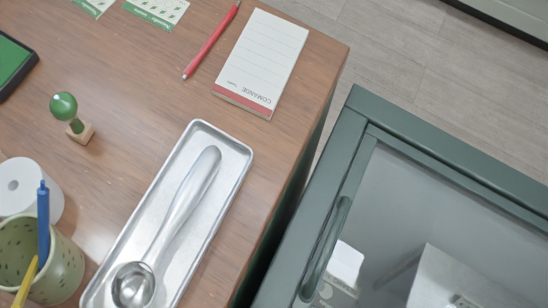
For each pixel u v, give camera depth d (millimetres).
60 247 370
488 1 1700
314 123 518
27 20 553
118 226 448
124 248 435
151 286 416
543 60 1784
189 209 436
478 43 1801
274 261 504
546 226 549
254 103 510
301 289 494
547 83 1735
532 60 1781
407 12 1848
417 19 1835
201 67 538
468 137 1605
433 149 579
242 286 502
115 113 504
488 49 1791
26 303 411
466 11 1859
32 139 483
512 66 1761
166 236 422
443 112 1644
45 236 357
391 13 1840
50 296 384
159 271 428
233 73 526
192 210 442
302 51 558
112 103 509
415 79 1701
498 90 1705
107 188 465
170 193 463
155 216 451
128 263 410
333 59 556
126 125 498
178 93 520
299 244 514
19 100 503
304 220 527
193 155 483
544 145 1611
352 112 596
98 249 437
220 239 449
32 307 410
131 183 469
